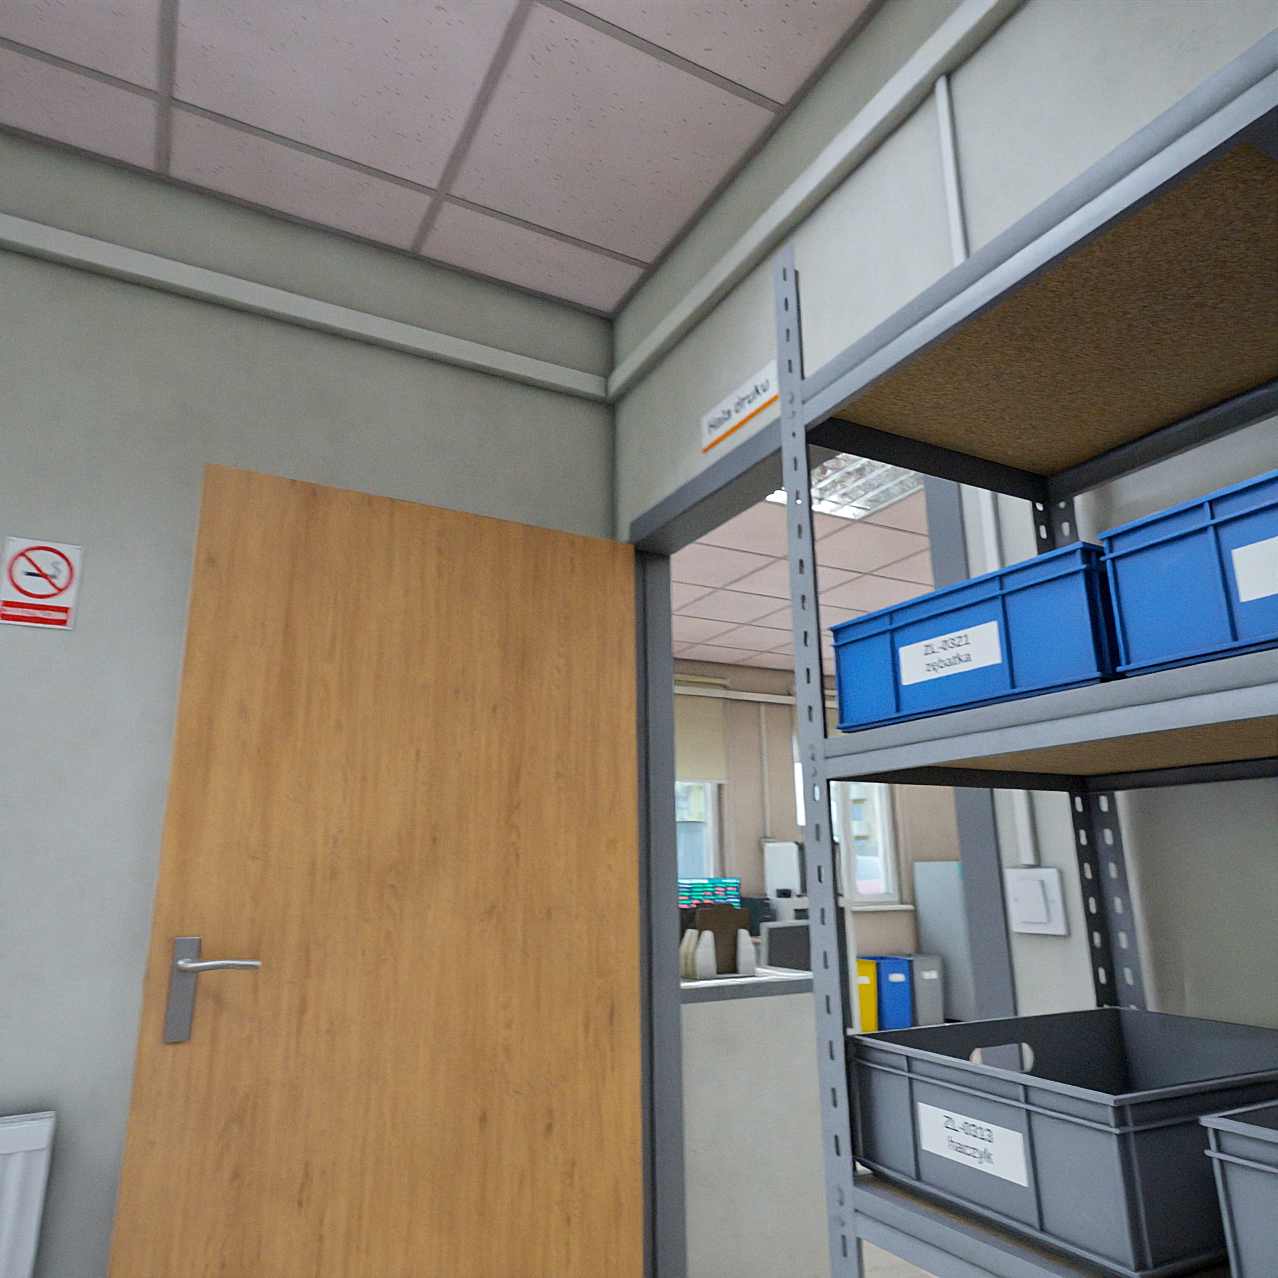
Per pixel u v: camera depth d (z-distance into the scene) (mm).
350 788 1929
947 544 1470
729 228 2207
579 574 2333
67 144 2098
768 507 4212
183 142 2092
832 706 7744
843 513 4351
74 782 1843
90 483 1979
